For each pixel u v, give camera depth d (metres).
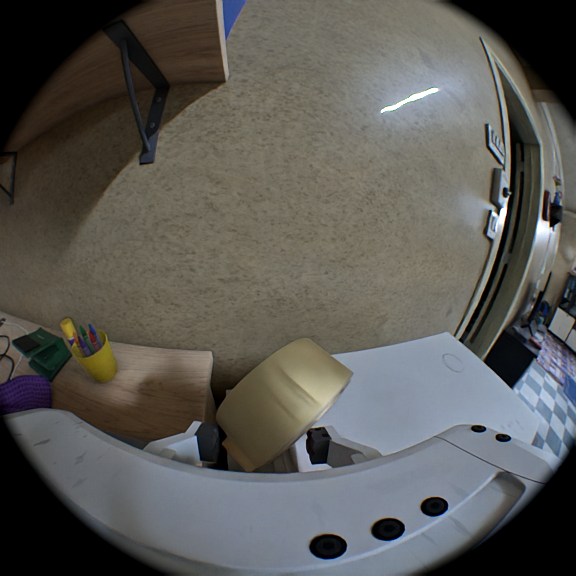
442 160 0.281
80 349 0.157
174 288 0.277
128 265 0.240
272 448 0.058
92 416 0.121
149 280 0.260
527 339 0.707
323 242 0.305
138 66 0.069
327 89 0.195
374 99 0.211
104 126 0.130
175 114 0.167
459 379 0.220
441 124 0.243
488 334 0.986
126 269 0.241
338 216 0.291
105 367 0.181
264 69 0.163
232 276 0.294
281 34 0.127
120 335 0.282
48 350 0.134
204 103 0.172
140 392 0.197
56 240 0.167
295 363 0.082
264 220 0.269
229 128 0.200
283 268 0.308
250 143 0.217
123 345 0.265
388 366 0.258
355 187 0.276
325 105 0.208
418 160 0.274
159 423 0.166
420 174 0.287
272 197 0.258
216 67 0.123
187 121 0.178
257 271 0.300
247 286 0.306
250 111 0.194
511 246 0.869
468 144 0.271
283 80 0.178
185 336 0.318
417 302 0.427
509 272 0.838
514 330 0.873
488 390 0.184
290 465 0.133
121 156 0.167
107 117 0.124
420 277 0.393
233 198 0.246
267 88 0.181
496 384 0.191
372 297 0.379
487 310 1.102
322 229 0.295
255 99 0.187
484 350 0.996
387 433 0.154
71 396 0.122
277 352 0.085
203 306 0.302
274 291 0.321
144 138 0.154
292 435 0.059
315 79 0.184
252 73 0.163
